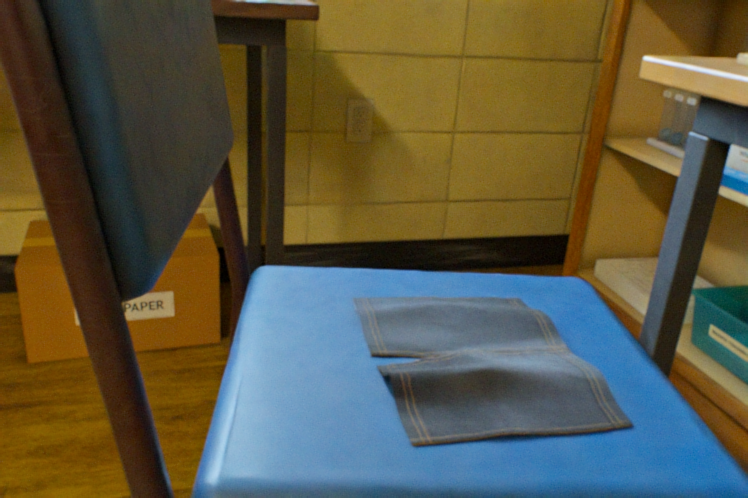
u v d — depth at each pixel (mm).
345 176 1870
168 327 1531
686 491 538
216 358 1521
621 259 1818
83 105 393
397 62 1787
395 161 1892
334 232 1925
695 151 781
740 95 655
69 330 1458
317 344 704
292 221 1879
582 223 1774
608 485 537
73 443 1229
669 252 829
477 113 1901
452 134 1906
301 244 1909
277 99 1269
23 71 359
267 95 1275
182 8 608
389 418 595
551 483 534
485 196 2009
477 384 629
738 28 1625
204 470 528
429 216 1985
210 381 1437
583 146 2031
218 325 1570
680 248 811
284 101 1274
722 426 1355
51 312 1431
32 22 355
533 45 1868
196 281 1511
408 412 599
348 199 1898
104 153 406
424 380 620
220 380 1442
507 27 1830
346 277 862
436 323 749
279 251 1386
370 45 1752
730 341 1381
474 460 551
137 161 435
